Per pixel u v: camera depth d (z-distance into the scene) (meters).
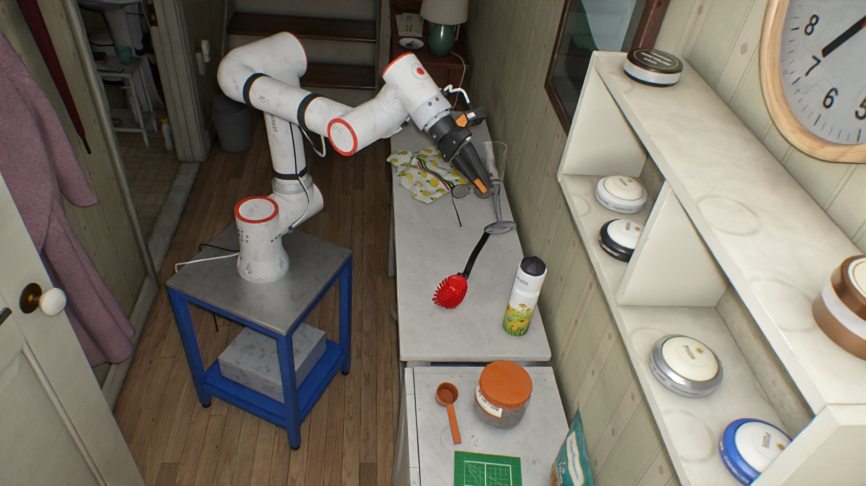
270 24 3.644
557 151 1.404
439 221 1.685
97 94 1.834
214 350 2.249
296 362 1.941
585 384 1.199
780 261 0.521
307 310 1.661
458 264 1.558
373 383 2.206
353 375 2.224
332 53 3.698
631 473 0.991
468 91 2.602
